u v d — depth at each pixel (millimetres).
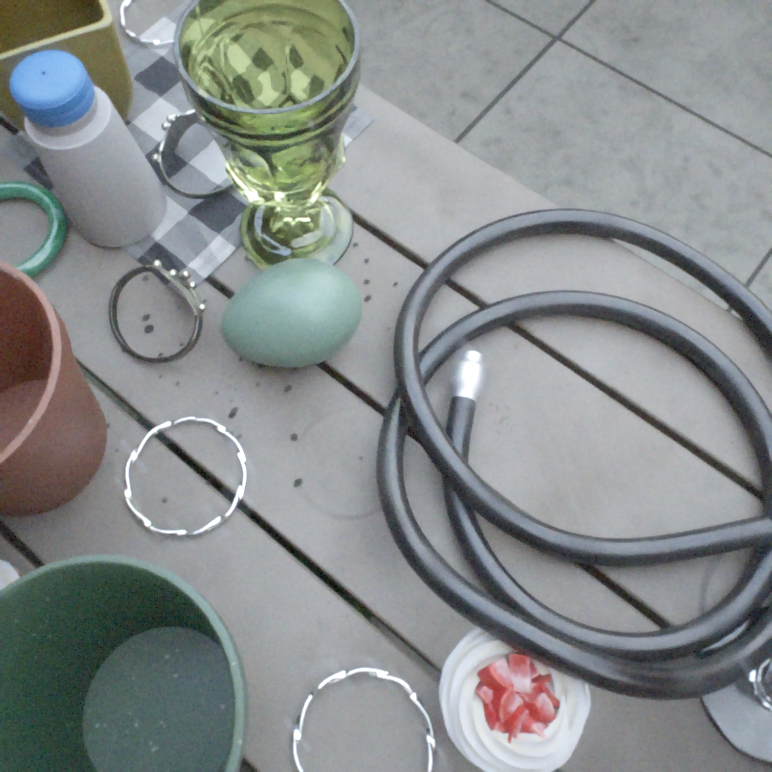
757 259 1302
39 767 302
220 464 393
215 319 427
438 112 1444
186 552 376
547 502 383
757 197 1353
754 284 1284
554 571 369
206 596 367
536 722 299
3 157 476
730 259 1303
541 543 358
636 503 382
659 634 344
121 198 414
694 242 1318
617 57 1492
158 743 339
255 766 338
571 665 297
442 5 1556
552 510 381
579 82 1466
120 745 339
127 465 390
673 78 1468
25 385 410
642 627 358
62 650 318
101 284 438
